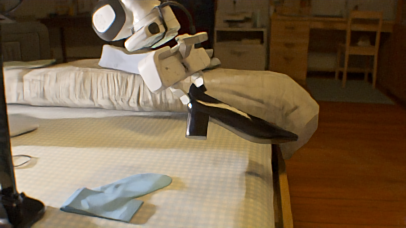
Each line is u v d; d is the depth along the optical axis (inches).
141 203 23.71
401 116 106.83
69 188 25.76
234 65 157.18
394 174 69.51
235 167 29.24
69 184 26.35
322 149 83.01
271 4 163.32
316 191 64.22
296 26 142.32
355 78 163.26
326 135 91.86
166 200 24.24
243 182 26.82
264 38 151.98
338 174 70.48
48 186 25.97
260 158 31.91
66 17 159.97
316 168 73.40
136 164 29.86
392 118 104.98
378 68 154.54
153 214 22.70
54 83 43.02
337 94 133.03
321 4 159.84
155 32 25.66
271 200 27.03
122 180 26.77
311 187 65.71
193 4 256.72
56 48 189.77
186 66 28.12
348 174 70.33
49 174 27.87
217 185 26.46
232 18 152.84
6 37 69.75
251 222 21.95
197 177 27.58
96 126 39.21
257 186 26.74
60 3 181.25
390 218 54.65
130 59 41.52
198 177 27.58
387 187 64.50
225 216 22.31
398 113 109.92
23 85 43.68
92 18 28.66
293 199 61.77
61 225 21.22
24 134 36.68
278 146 48.67
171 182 26.83
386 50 144.29
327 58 167.12
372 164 74.42
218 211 22.82
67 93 42.66
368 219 54.80
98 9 27.86
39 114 43.54
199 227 21.36
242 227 21.21
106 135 36.44
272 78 38.08
